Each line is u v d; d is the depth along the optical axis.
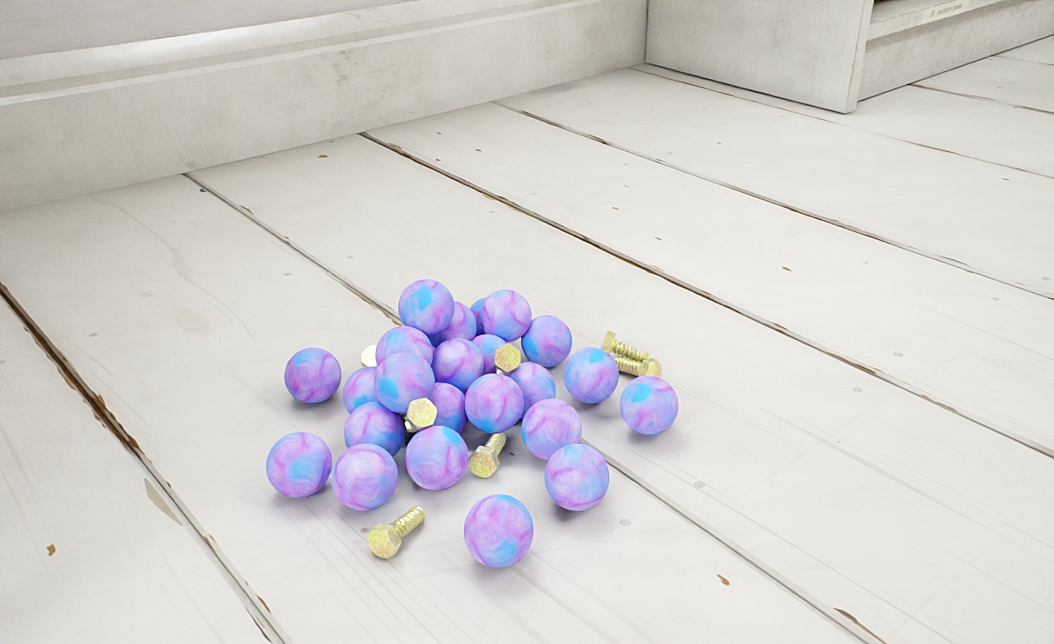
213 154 1.027
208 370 0.676
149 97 0.967
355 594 0.490
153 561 0.514
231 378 0.667
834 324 0.725
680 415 0.623
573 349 0.696
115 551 0.522
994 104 1.186
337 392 0.650
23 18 0.894
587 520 0.535
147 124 0.975
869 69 1.194
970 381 0.657
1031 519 0.538
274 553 0.516
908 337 0.707
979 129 1.108
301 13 1.054
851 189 0.957
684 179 0.990
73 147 0.940
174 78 0.975
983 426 0.618
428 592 0.490
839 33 1.135
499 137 1.113
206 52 0.990
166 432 0.613
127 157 0.974
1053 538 0.525
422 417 0.555
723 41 1.267
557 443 0.561
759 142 1.084
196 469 0.580
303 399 0.625
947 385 0.652
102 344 0.709
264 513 0.544
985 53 1.358
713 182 0.988
